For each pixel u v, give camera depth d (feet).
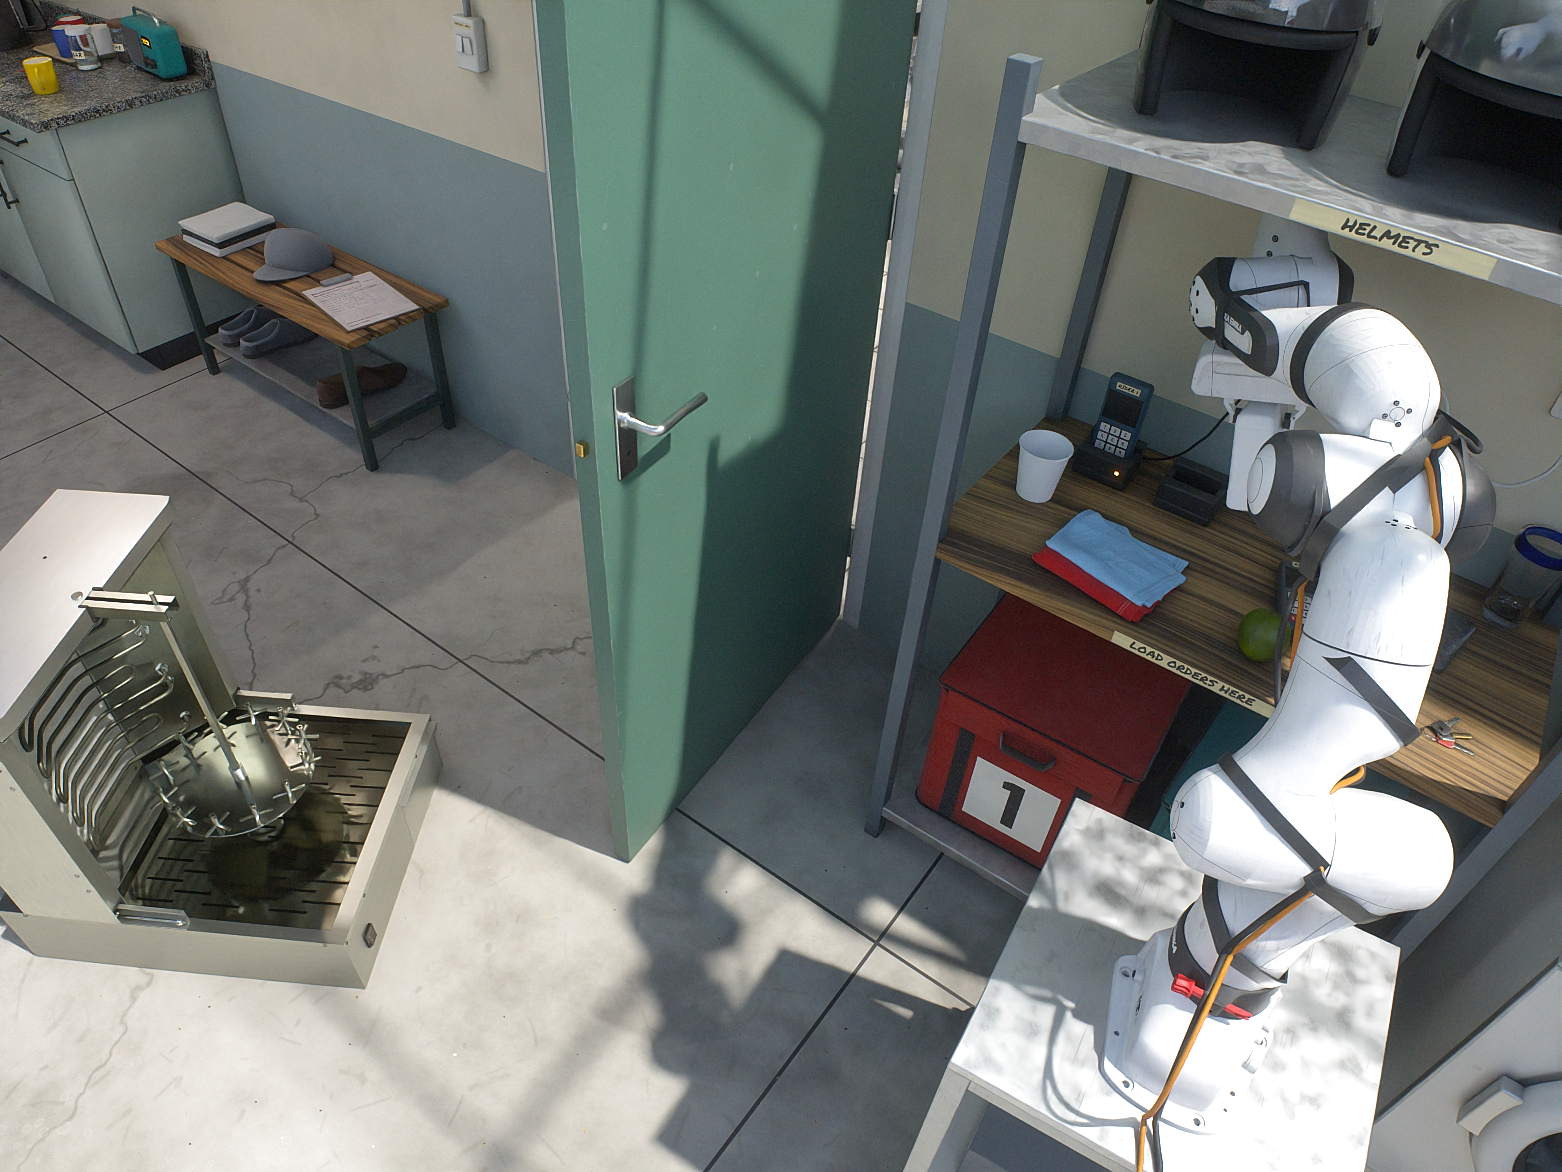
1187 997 3.388
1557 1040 3.972
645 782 6.362
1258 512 3.089
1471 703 4.528
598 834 6.832
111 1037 5.585
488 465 9.879
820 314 5.922
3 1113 5.221
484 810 6.919
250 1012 5.763
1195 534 5.357
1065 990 3.815
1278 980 3.297
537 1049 5.726
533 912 6.371
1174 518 5.452
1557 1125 3.997
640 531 5.089
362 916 5.814
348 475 9.643
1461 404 4.819
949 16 5.334
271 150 9.992
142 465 9.597
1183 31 4.054
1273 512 3.011
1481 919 4.931
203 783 5.902
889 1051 5.834
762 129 4.608
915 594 5.458
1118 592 4.883
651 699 5.966
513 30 7.230
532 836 6.788
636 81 3.735
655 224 4.194
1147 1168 3.341
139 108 9.507
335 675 7.749
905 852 6.860
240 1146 5.215
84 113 9.095
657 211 4.170
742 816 7.007
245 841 6.037
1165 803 5.537
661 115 3.942
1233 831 2.935
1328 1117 3.487
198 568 8.557
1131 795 5.660
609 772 6.090
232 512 9.140
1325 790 2.858
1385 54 4.264
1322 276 3.804
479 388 9.958
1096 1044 3.661
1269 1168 3.351
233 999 5.812
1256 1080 3.581
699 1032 5.859
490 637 8.148
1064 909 4.077
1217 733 5.925
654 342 4.536
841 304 6.123
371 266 9.731
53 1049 5.503
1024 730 5.736
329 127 9.197
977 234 4.136
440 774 7.120
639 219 4.087
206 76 9.891
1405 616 2.712
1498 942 4.549
